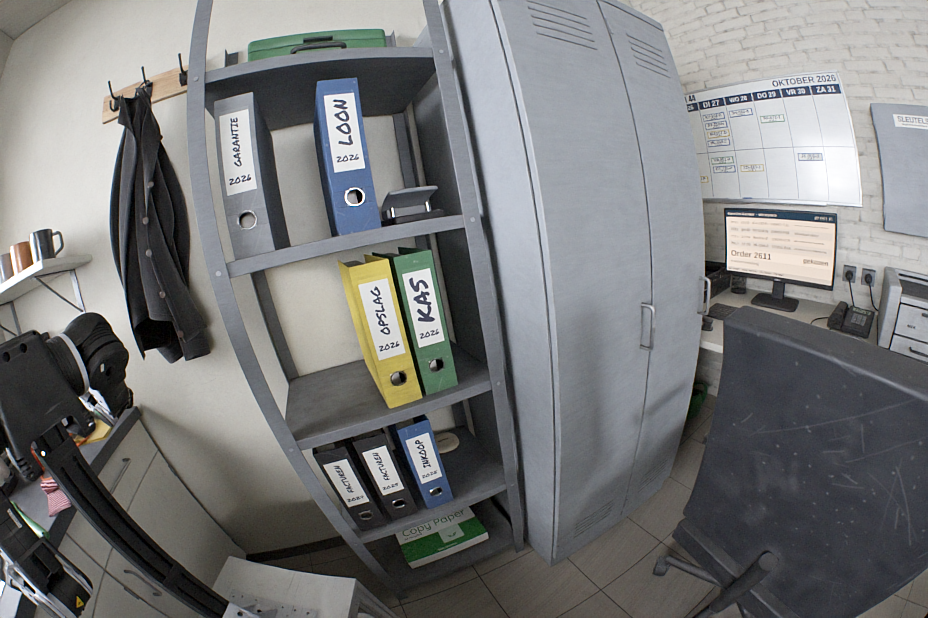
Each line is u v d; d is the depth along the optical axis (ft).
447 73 1.727
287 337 2.730
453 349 2.956
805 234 2.576
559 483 2.187
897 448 0.250
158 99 1.670
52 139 1.117
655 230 2.066
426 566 2.741
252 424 2.687
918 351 0.879
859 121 1.463
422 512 2.403
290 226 2.569
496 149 1.796
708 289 2.416
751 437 0.920
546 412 2.108
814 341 0.641
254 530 2.799
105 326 0.959
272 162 2.064
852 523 0.325
